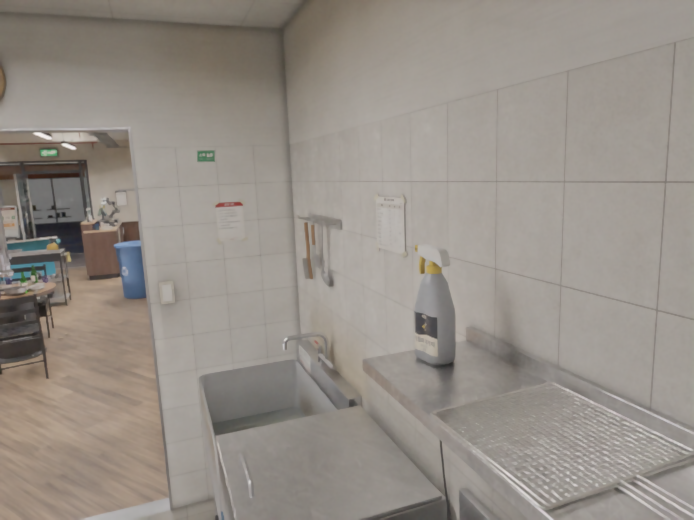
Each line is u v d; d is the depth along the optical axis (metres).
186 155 2.572
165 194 2.563
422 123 1.398
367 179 1.793
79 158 10.851
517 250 1.078
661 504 0.620
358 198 1.890
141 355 5.330
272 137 2.713
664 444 0.769
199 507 2.823
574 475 0.696
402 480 1.497
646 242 0.791
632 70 0.785
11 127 2.289
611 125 0.830
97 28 2.352
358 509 1.376
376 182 1.723
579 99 0.886
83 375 4.841
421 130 1.407
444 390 0.989
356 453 1.651
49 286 5.521
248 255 2.760
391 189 1.620
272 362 2.900
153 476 3.138
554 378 0.990
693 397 0.744
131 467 3.247
